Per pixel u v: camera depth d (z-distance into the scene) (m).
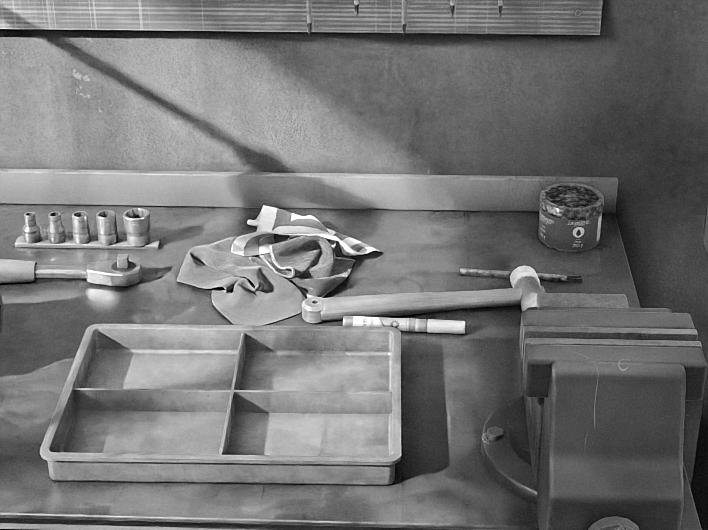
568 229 1.755
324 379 1.504
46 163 1.898
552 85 1.811
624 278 1.710
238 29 1.776
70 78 1.837
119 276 1.684
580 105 1.822
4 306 1.656
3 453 1.394
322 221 1.853
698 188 1.871
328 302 1.613
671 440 1.145
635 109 1.822
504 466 1.345
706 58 1.784
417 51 1.797
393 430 1.366
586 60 1.792
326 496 1.330
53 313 1.641
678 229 1.902
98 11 1.773
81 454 1.333
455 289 1.687
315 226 1.798
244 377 1.509
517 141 1.851
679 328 1.199
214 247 1.762
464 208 1.875
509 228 1.832
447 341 1.580
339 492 1.336
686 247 1.915
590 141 1.846
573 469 1.148
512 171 1.872
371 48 1.798
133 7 1.768
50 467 1.344
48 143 1.884
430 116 1.839
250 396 1.439
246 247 1.763
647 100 1.815
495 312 1.638
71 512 1.310
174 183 1.877
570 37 1.779
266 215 1.830
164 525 1.346
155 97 1.844
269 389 1.488
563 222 1.752
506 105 1.827
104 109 1.856
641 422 1.145
